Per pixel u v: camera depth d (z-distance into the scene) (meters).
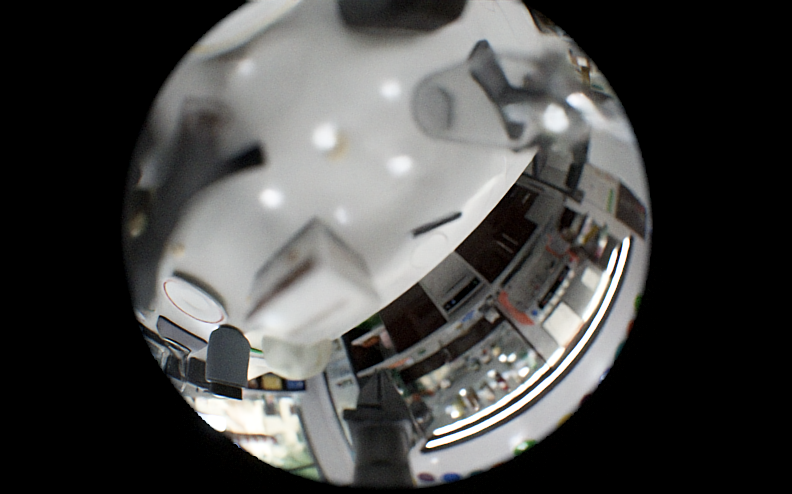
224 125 0.058
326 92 0.081
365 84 0.088
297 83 0.068
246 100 0.057
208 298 0.096
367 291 0.114
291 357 0.115
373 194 0.145
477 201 0.223
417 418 0.746
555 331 0.677
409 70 0.090
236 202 0.091
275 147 0.088
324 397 1.410
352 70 0.077
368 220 0.158
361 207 0.147
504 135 0.173
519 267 1.306
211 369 0.063
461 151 0.159
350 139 0.109
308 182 0.114
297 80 0.067
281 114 0.077
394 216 0.169
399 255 0.208
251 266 0.124
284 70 0.058
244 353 0.130
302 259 0.093
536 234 0.948
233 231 0.100
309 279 0.078
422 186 0.163
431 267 0.264
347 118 0.099
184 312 0.078
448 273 1.333
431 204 0.183
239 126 0.065
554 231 0.991
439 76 0.100
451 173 0.170
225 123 0.057
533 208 1.087
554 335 0.662
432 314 1.168
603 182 0.741
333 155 0.102
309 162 0.106
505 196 1.364
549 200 0.993
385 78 0.089
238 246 0.108
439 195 0.180
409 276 0.248
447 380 0.960
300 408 0.993
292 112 0.080
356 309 0.114
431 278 1.405
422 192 0.167
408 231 0.190
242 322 0.153
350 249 0.154
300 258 0.095
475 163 0.178
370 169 0.130
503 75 0.104
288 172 0.102
